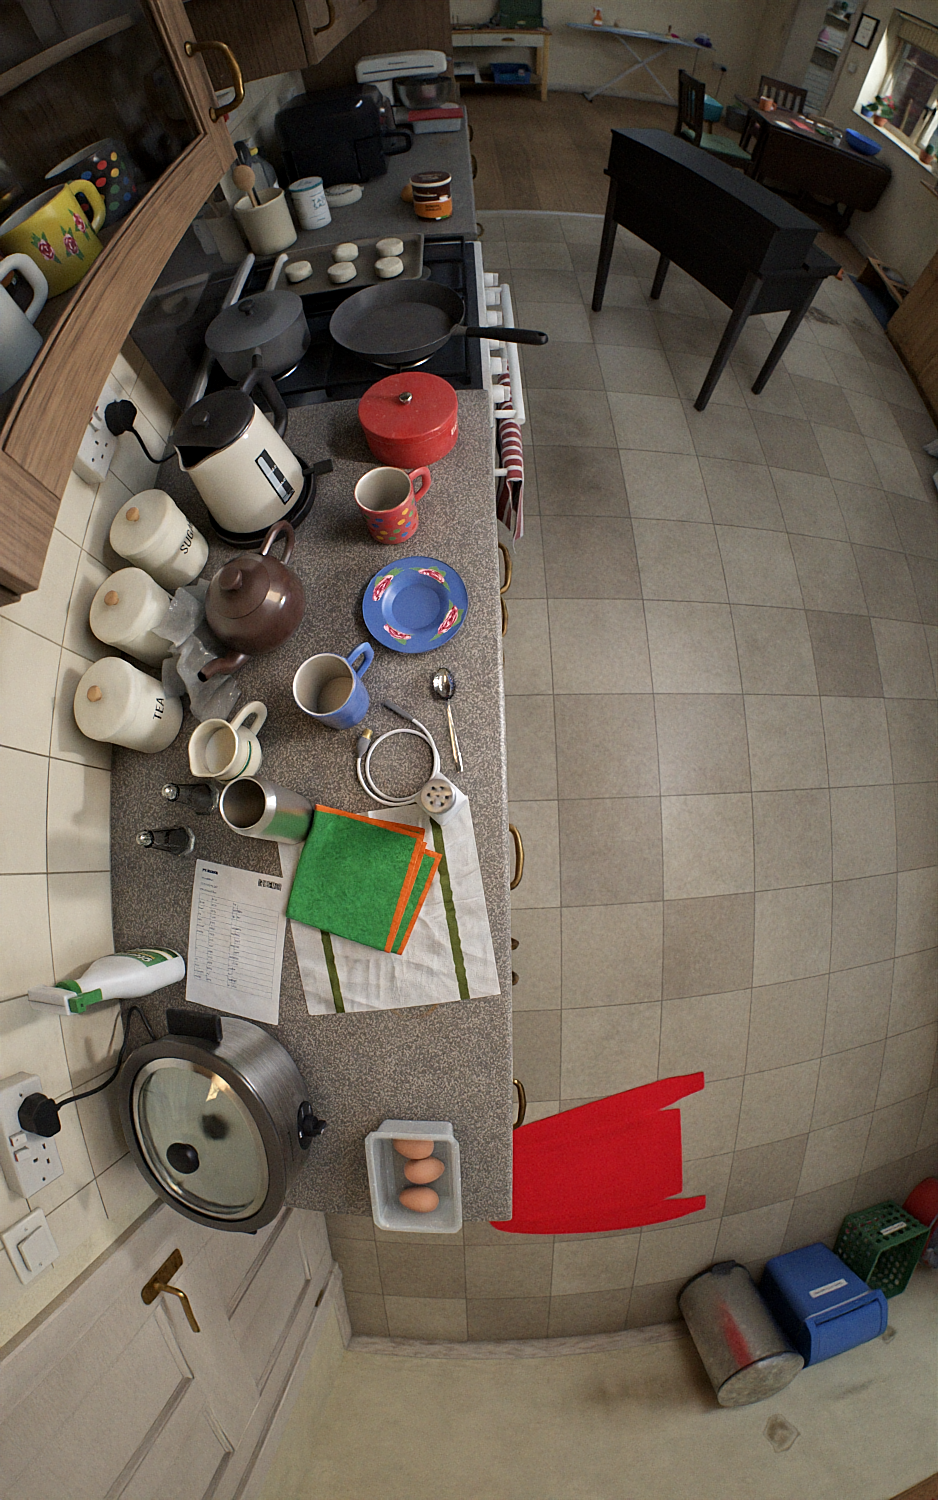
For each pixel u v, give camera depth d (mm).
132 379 687
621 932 1594
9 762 536
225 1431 502
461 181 952
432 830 742
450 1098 696
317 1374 1023
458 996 713
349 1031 712
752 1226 1421
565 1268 1436
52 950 586
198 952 731
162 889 745
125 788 765
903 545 1720
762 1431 675
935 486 1756
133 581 652
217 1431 488
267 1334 874
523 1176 1488
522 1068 1552
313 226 924
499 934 723
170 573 752
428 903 730
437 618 769
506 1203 669
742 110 2114
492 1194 672
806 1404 722
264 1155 542
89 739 711
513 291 1929
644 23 1465
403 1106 696
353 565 793
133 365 678
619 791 1645
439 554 791
